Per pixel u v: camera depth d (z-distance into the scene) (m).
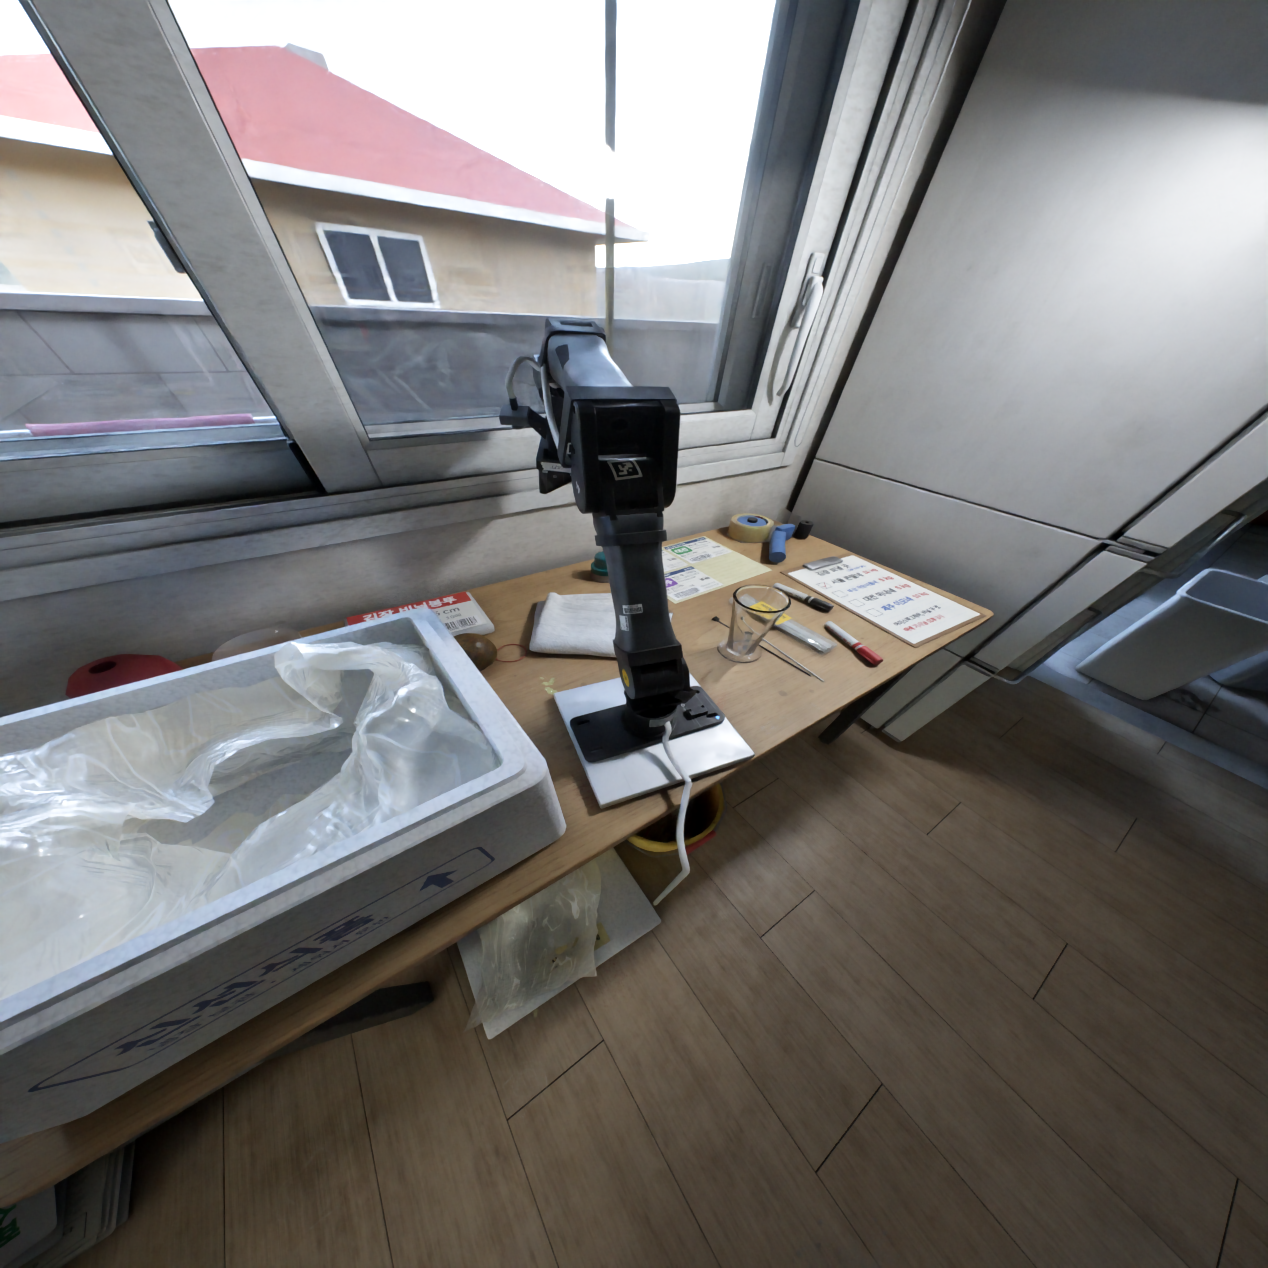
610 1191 0.634
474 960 0.829
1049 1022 0.811
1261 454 0.560
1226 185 0.496
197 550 0.540
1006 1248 0.609
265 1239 0.589
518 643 0.681
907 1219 0.625
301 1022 0.317
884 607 0.811
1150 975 0.878
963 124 0.630
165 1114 0.283
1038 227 0.619
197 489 0.551
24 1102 0.218
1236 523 0.937
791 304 0.765
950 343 0.757
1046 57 0.550
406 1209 0.613
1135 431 0.636
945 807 1.164
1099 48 0.519
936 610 0.811
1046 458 0.727
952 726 1.402
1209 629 1.320
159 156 0.351
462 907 0.382
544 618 0.688
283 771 0.460
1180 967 0.891
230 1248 0.582
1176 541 0.654
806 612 0.790
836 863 1.031
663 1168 0.653
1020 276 0.655
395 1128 0.673
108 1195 0.589
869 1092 0.727
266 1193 0.619
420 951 0.354
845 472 1.019
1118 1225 0.629
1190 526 0.636
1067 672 1.652
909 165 0.677
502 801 0.280
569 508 0.814
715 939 0.895
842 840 1.078
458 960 0.847
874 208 0.687
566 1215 0.615
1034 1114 0.715
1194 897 1.005
